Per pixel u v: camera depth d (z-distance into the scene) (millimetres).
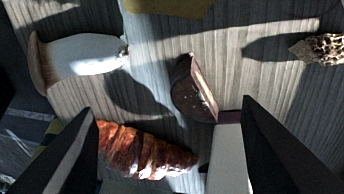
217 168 251
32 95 1872
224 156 258
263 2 196
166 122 337
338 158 325
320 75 234
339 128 281
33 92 1840
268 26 211
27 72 1680
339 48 188
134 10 215
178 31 235
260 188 62
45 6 237
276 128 58
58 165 53
